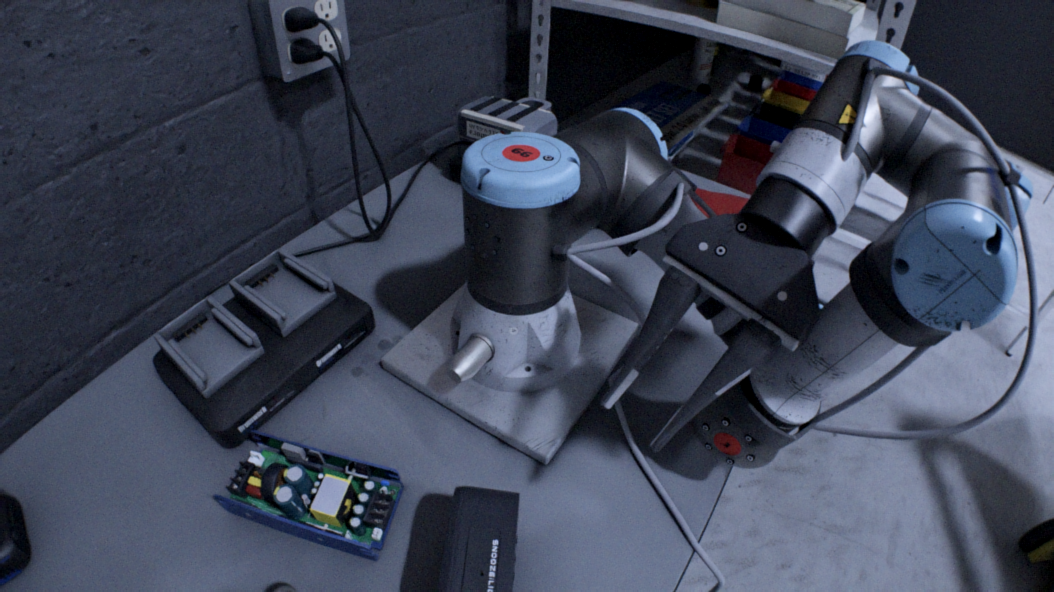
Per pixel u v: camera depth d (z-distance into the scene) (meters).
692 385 0.496
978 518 1.209
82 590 0.303
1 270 0.372
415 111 0.824
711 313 0.434
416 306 0.567
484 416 0.445
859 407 1.553
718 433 0.364
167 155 0.497
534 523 0.389
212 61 0.494
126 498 0.370
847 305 0.266
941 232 0.185
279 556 0.353
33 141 0.360
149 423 0.431
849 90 0.280
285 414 0.453
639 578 0.355
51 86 0.354
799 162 0.282
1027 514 1.192
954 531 1.189
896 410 1.538
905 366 0.267
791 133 0.302
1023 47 1.145
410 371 0.479
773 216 0.283
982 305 0.184
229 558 0.346
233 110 0.546
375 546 0.364
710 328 0.555
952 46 1.300
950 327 0.200
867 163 0.278
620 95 1.279
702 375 0.505
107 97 0.409
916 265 0.200
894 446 1.430
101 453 0.399
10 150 0.343
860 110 0.267
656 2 0.847
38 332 0.427
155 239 0.524
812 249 0.286
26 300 0.405
